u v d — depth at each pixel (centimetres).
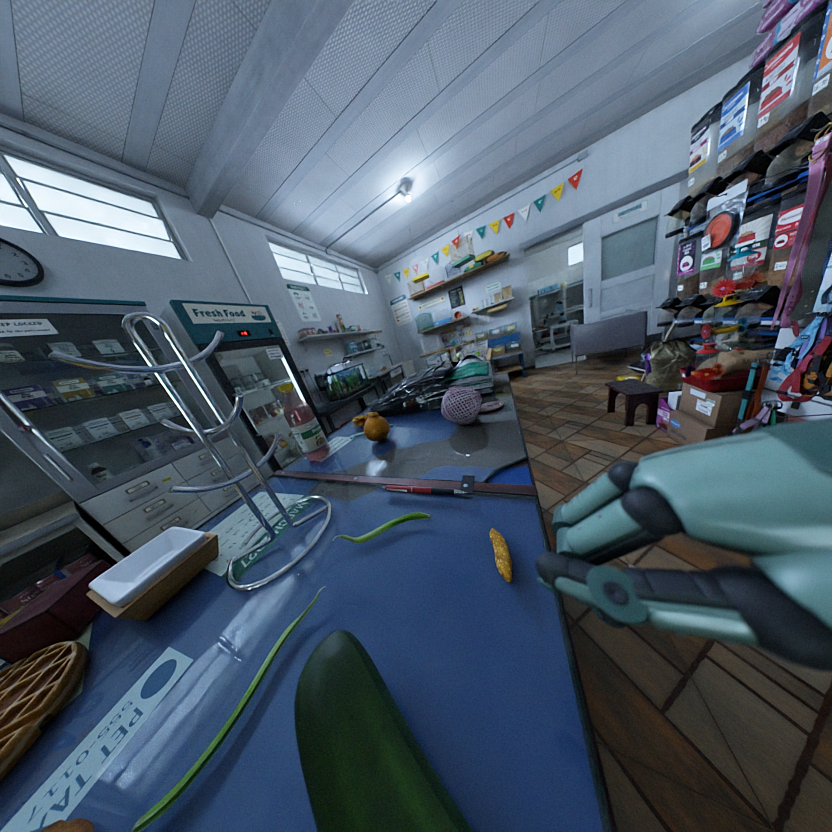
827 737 42.0
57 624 22.0
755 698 48.2
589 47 146.8
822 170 62.1
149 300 135.5
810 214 65.6
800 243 68.8
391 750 8.5
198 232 163.8
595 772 8.6
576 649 63.9
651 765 45.0
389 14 105.8
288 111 132.7
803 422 5.3
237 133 123.0
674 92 206.9
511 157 231.9
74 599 23.8
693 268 147.2
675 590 5.3
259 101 111.0
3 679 18.8
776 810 37.8
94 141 117.2
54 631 22.0
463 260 293.5
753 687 49.5
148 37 90.4
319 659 11.1
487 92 157.5
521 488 24.5
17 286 96.0
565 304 516.1
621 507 6.9
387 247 351.2
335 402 247.1
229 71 108.2
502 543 18.4
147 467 105.5
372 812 7.2
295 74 105.0
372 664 11.5
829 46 77.5
